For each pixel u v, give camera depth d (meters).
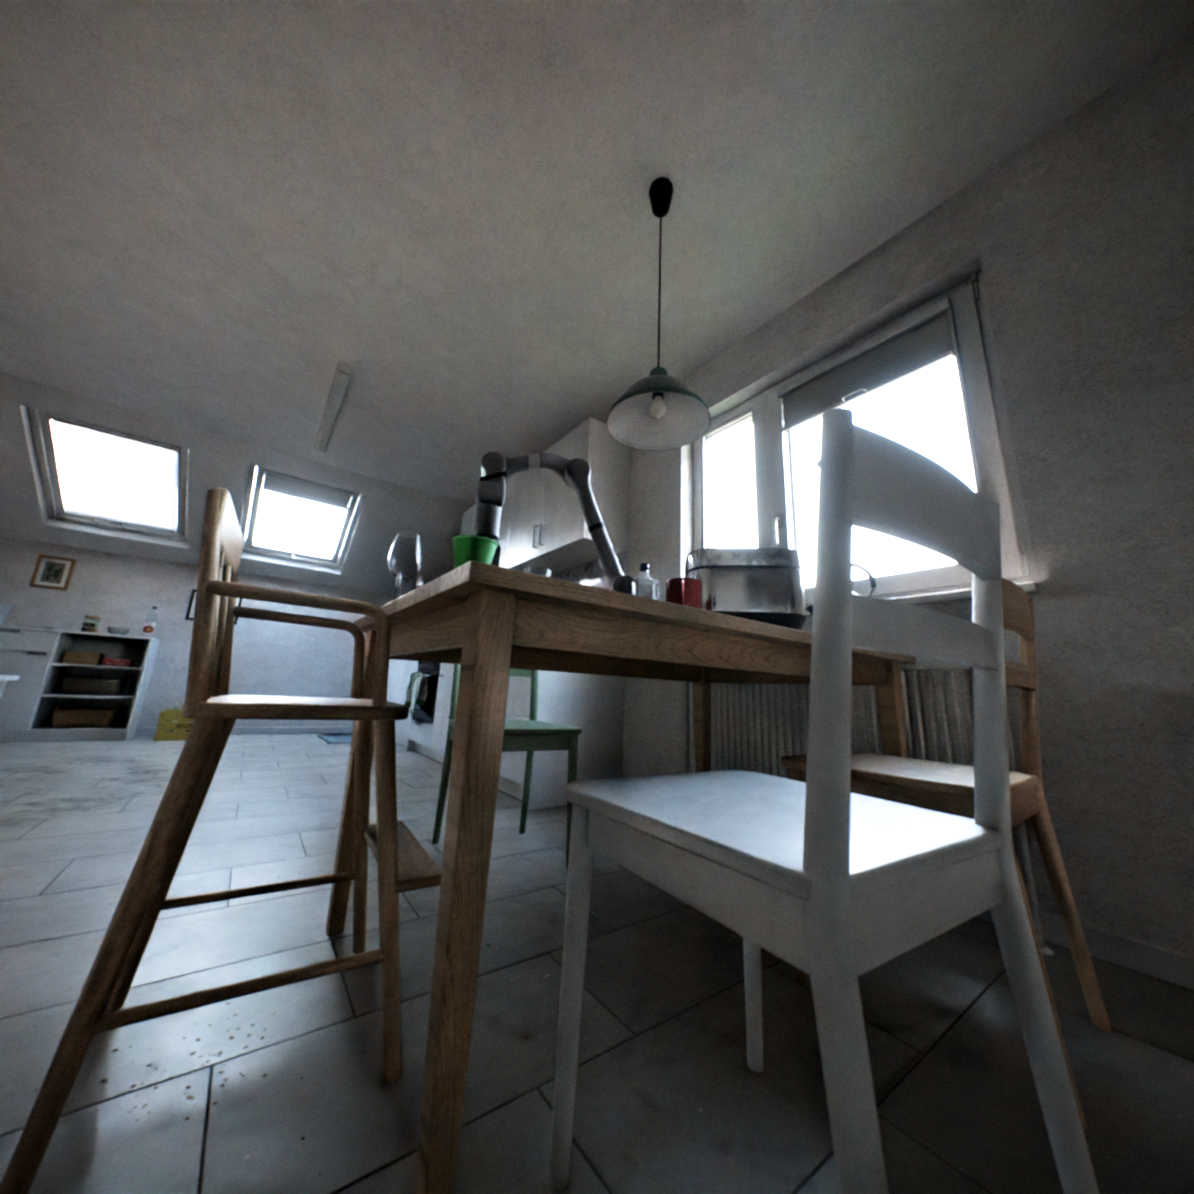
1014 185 1.554
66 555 4.023
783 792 0.675
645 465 2.927
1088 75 1.371
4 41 1.412
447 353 2.652
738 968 1.013
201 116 1.578
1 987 0.842
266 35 1.371
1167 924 1.056
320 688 4.993
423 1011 0.833
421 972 0.945
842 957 0.337
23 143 1.687
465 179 1.735
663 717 2.429
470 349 2.611
